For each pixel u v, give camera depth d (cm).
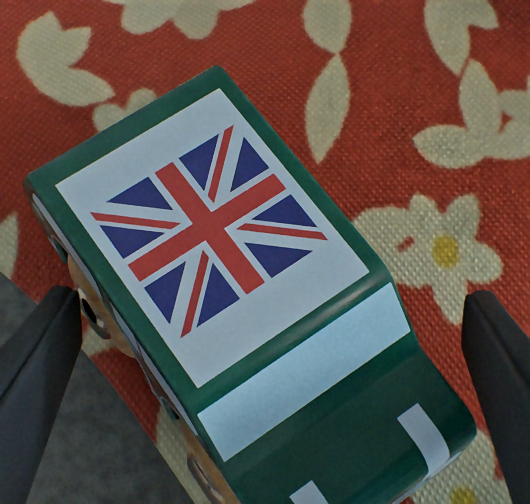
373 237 18.1
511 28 20.2
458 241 18.1
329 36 20.1
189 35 20.1
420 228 18.2
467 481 16.2
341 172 18.8
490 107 19.4
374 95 19.5
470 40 20.0
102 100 19.5
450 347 17.2
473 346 14.6
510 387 12.3
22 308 17.7
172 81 19.6
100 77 19.7
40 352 12.9
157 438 16.5
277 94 19.5
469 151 19.0
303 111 19.3
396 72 19.7
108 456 16.5
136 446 16.6
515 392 12.1
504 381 12.6
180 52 19.9
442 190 18.6
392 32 20.1
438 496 16.1
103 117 19.3
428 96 19.5
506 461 12.5
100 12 20.4
